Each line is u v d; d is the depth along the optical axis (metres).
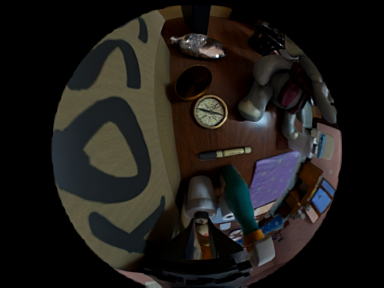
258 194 0.253
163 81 0.113
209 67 0.134
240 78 0.139
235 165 0.213
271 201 0.291
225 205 0.210
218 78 0.143
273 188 0.248
